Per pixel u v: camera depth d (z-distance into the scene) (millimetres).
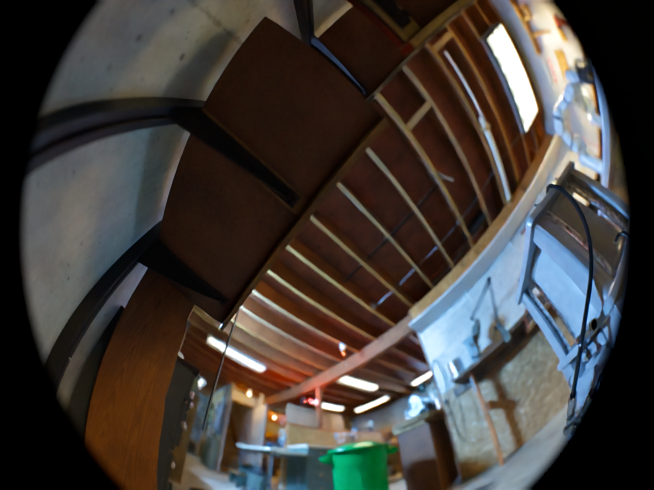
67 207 89
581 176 179
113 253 282
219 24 214
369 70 658
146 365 318
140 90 161
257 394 4178
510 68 1050
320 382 3144
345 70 636
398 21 202
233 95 333
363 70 659
